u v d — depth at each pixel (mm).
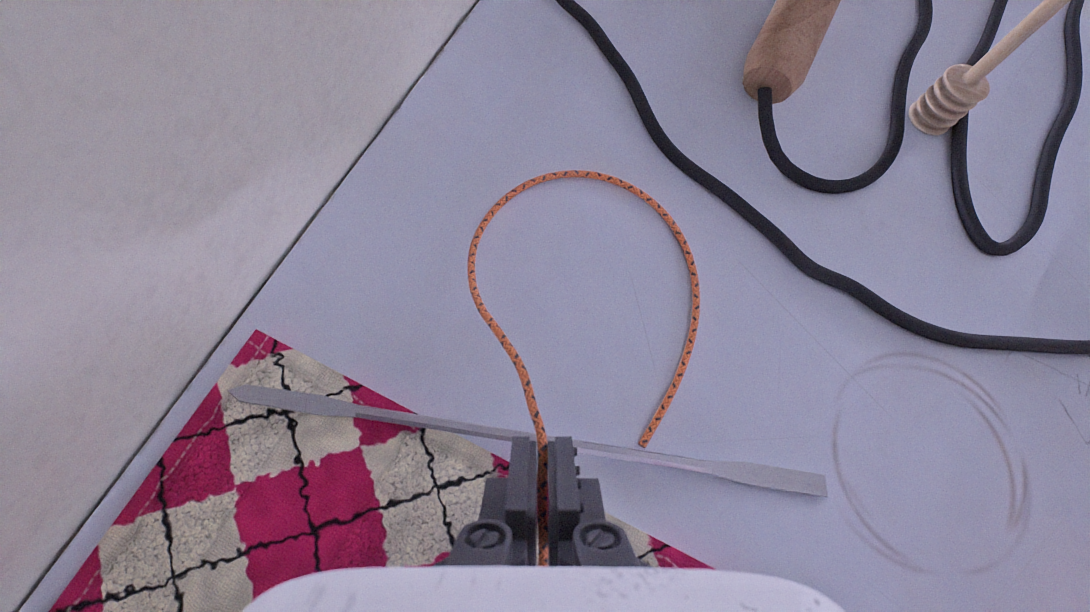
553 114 262
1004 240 258
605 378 219
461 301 225
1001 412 228
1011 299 247
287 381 204
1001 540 209
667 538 200
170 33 137
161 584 178
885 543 205
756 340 230
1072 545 211
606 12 287
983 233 251
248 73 166
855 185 255
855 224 254
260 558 183
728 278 239
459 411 209
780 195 256
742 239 246
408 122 253
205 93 155
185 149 157
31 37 110
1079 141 284
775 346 230
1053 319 245
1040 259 256
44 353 145
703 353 226
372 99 237
